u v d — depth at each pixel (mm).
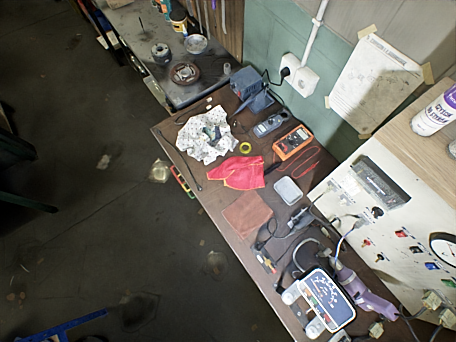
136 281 1583
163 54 1190
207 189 949
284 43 880
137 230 1718
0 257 1636
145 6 1426
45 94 2214
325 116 923
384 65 608
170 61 1245
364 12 580
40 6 2732
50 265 1618
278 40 898
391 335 756
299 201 932
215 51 1277
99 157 1954
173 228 1726
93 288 1564
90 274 1598
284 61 869
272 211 904
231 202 928
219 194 941
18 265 1616
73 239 1689
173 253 1656
